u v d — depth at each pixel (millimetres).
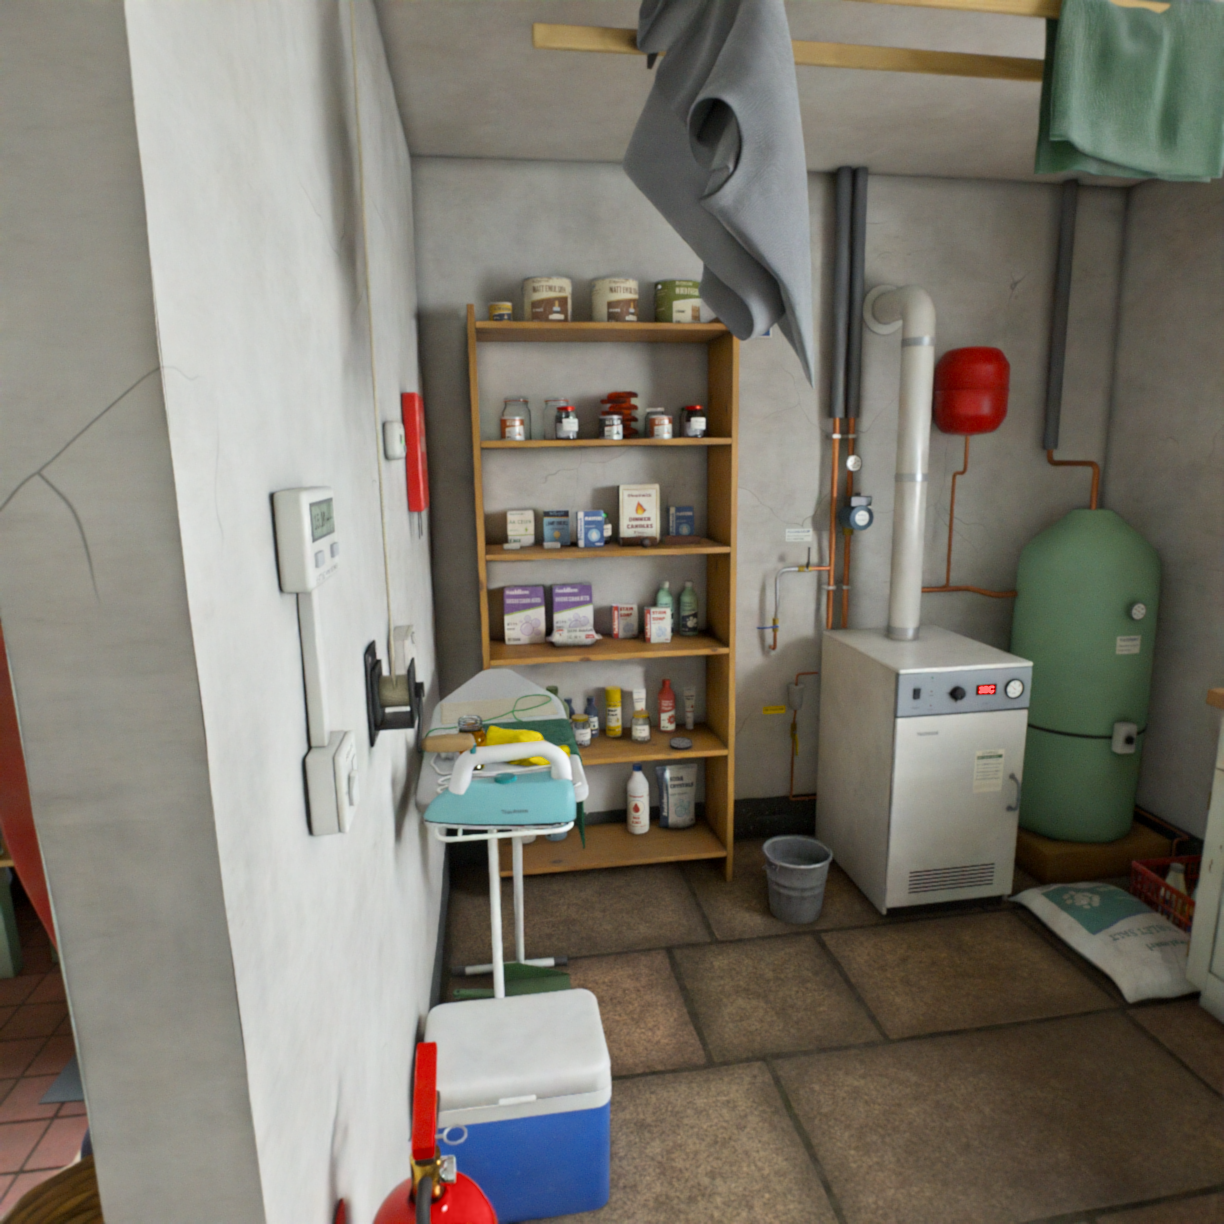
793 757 3128
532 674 2942
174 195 534
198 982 581
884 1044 2081
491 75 2023
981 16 1767
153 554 522
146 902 565
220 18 640
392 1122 1300
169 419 511
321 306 1010
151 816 553
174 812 555
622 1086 1954
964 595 3151
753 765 3151
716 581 2842
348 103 1304
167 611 530
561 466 2822
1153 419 2892
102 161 476
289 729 779
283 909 728
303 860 809
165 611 530
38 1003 2273
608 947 2513
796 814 3215
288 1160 691
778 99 1044
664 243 2733
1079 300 3002
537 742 1488
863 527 2863
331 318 1080
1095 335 3036
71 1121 1856
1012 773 2575
